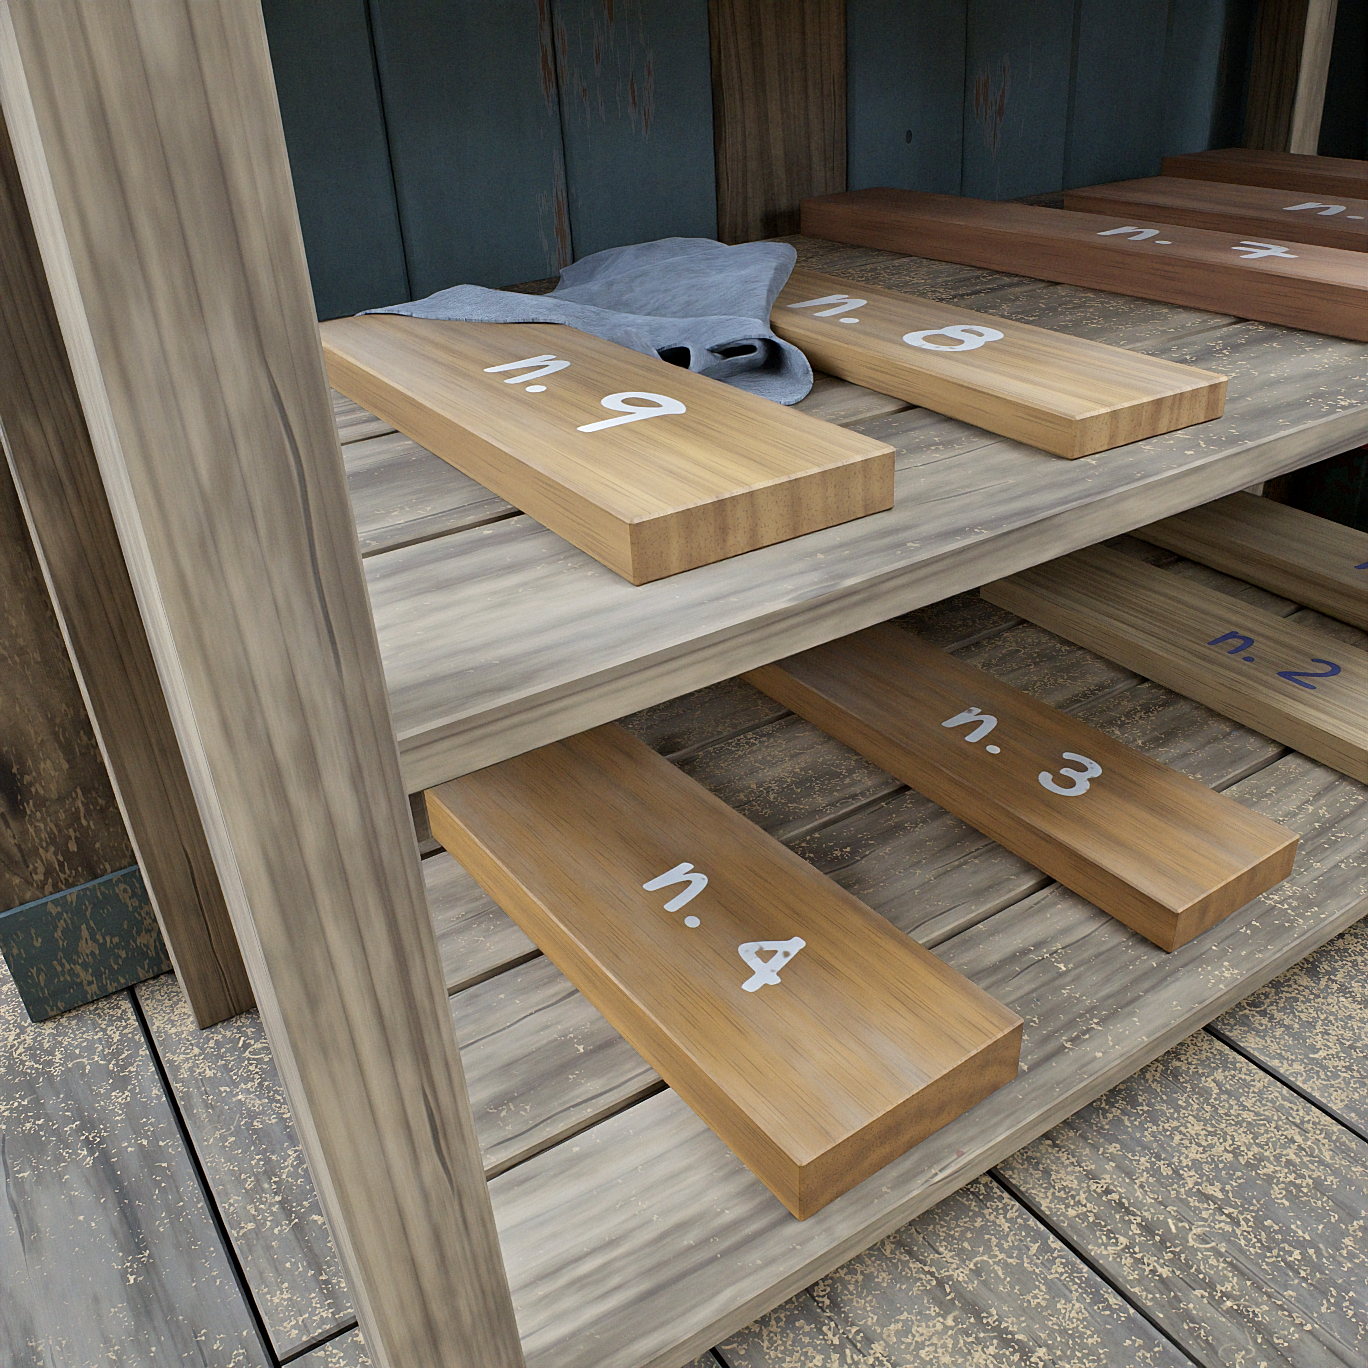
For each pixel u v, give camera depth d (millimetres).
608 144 965
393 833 358
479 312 724
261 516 301
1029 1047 724
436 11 857
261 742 324
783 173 1060
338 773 340
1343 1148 811
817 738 1033
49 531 770
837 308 719
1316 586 1170
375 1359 498
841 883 867
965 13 1095
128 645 825
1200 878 793
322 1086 380
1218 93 1309
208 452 288
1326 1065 875
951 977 715
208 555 298
